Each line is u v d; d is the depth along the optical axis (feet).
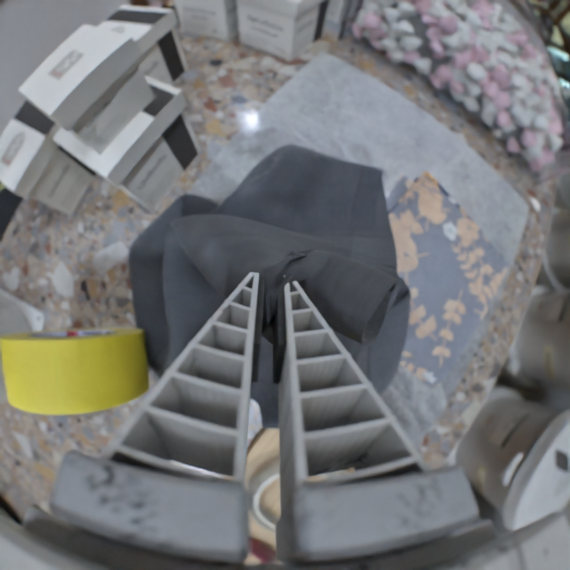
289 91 0.925
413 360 0.855
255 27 0.821
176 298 0.674
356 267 0.305
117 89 0.448
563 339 1.970
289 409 0.180
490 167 0.963
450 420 0.875
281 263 0.320
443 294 0.888
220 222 0.572
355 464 0.202
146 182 0.727
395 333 0.783
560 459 1.345
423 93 0.971
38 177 0.596
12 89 2.788
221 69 0.920
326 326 0.245
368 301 0.286
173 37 0.712
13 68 2.476
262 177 0.718
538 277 3.101
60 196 0.740
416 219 0.900
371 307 0.284
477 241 0.913
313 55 0.950
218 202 0.877
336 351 0.225
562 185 2.991
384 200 0.894
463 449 2.472
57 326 0.810
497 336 0.910
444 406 0.875
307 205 0.835
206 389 0.174
